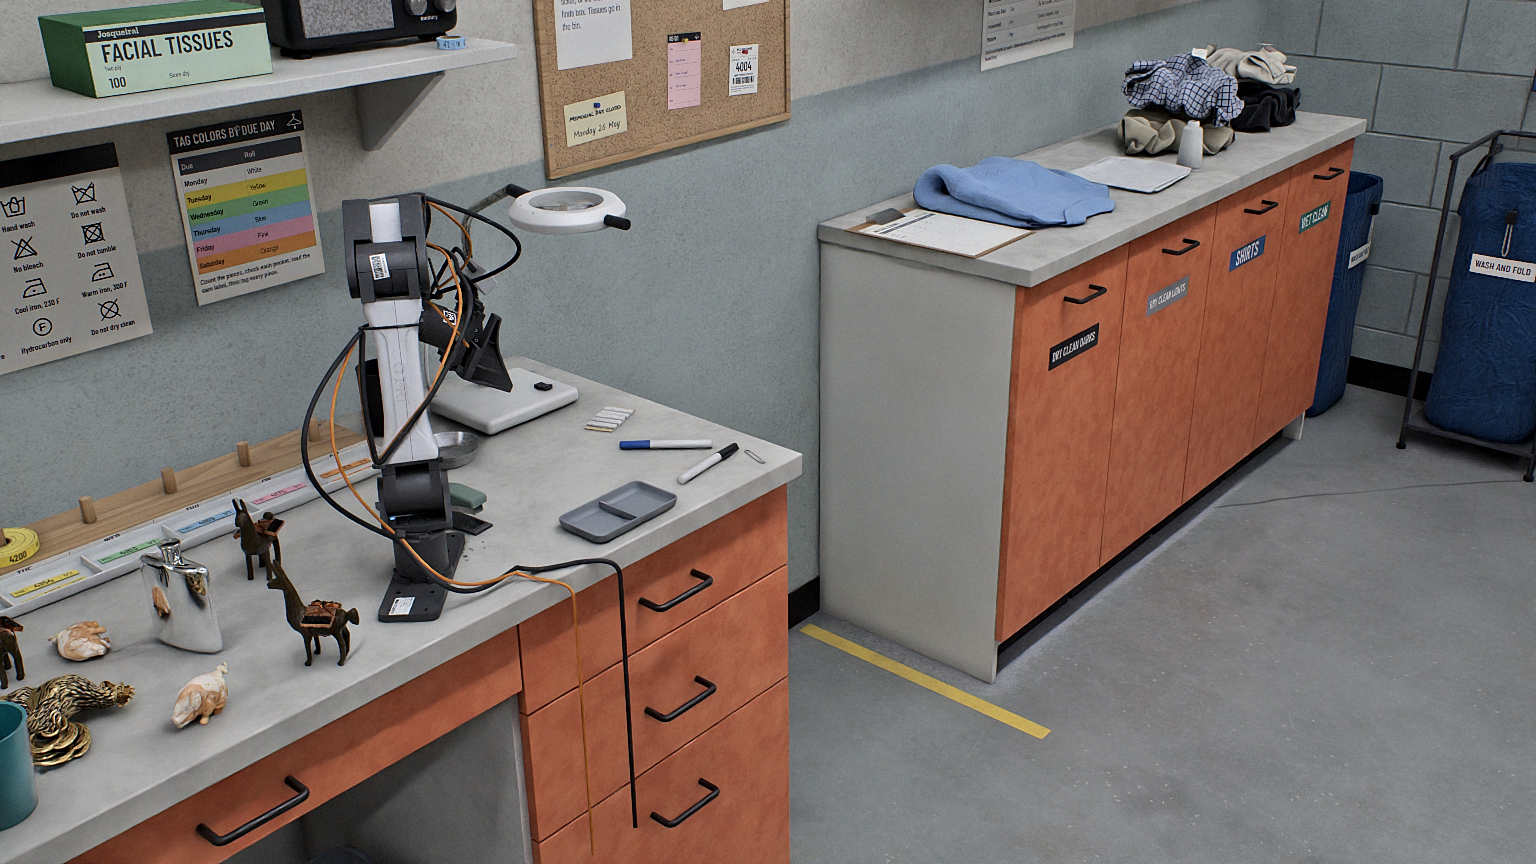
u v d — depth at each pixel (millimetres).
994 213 2975
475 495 1842
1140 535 3465
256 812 1514
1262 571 3534
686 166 2655
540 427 2160
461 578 1744
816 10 2822
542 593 1728
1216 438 3681
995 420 2862
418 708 1650
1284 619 3329
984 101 3367
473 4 2205
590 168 2456
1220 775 2806
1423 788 2767
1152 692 3065
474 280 1923
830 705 3031
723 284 2822
